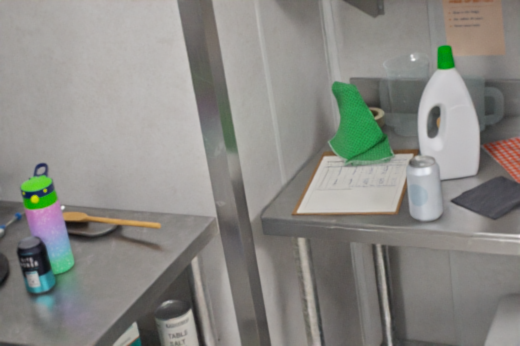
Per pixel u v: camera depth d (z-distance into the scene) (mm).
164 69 2215
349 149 2452
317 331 2417
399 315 2990
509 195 2186
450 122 2246
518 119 2540
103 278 2123
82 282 2121
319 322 2414
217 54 2184
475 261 2810
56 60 2325
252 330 2427
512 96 2541
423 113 2249
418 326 2979
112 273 2136
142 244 2232
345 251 2896
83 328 1961
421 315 2958
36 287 2092
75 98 2349
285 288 2550
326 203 2279
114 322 1967
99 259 2200
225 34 2214
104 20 2225
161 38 2185
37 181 2114
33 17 2300
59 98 2369
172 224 2296
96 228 2330
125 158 2364
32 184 2105
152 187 2368
